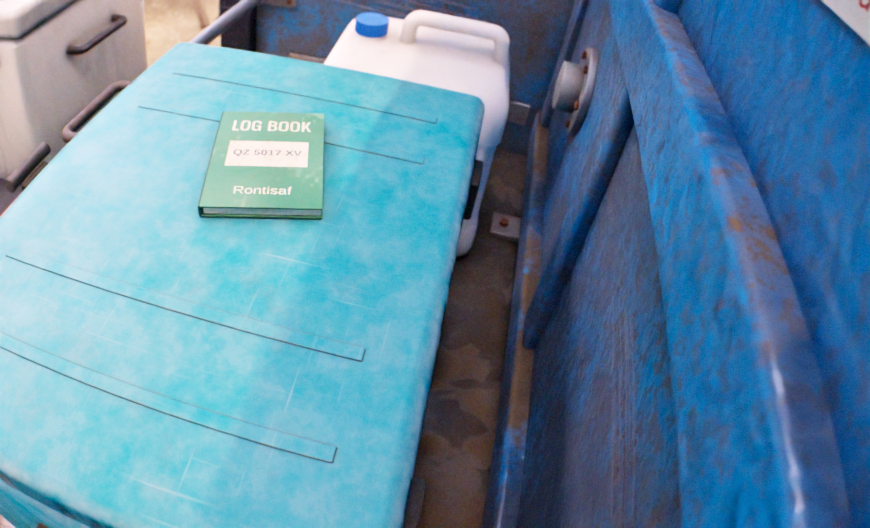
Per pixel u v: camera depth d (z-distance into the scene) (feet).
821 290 0.636
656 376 1.115
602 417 1.377
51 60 2.828
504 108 2.812
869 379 0.502
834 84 0.672
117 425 1.071
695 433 0.722
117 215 1.491
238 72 2.138
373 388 1.279
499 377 2.919
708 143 0.949
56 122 3.065
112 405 1.099
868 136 0.582
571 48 3.443
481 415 2.741
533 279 2.819
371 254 1.572
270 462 1.102
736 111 0.999
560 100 2.658
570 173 2.658
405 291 1.501
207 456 1.078
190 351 1.245
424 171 1.877
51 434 1.007
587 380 1.593
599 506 1.211
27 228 1.382
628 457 1.136
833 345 0.584
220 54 2.224
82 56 3.134
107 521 0.940
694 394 0.759
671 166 1.078
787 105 0.805
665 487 0.925
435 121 2.096
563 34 3.701
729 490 0.591
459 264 3.440
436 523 2.311
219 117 1.894
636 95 1.446
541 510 1.673
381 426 1.215
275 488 1.065
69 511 0.958
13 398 1.033
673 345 0.879
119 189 1.566
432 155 1.948
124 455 1.028
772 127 0.847
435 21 2.832
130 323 1.258
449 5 3.686
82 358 1.158
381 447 1.179
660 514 0.908
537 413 2.115
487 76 2.821
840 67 0.659
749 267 0.721
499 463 2.141
